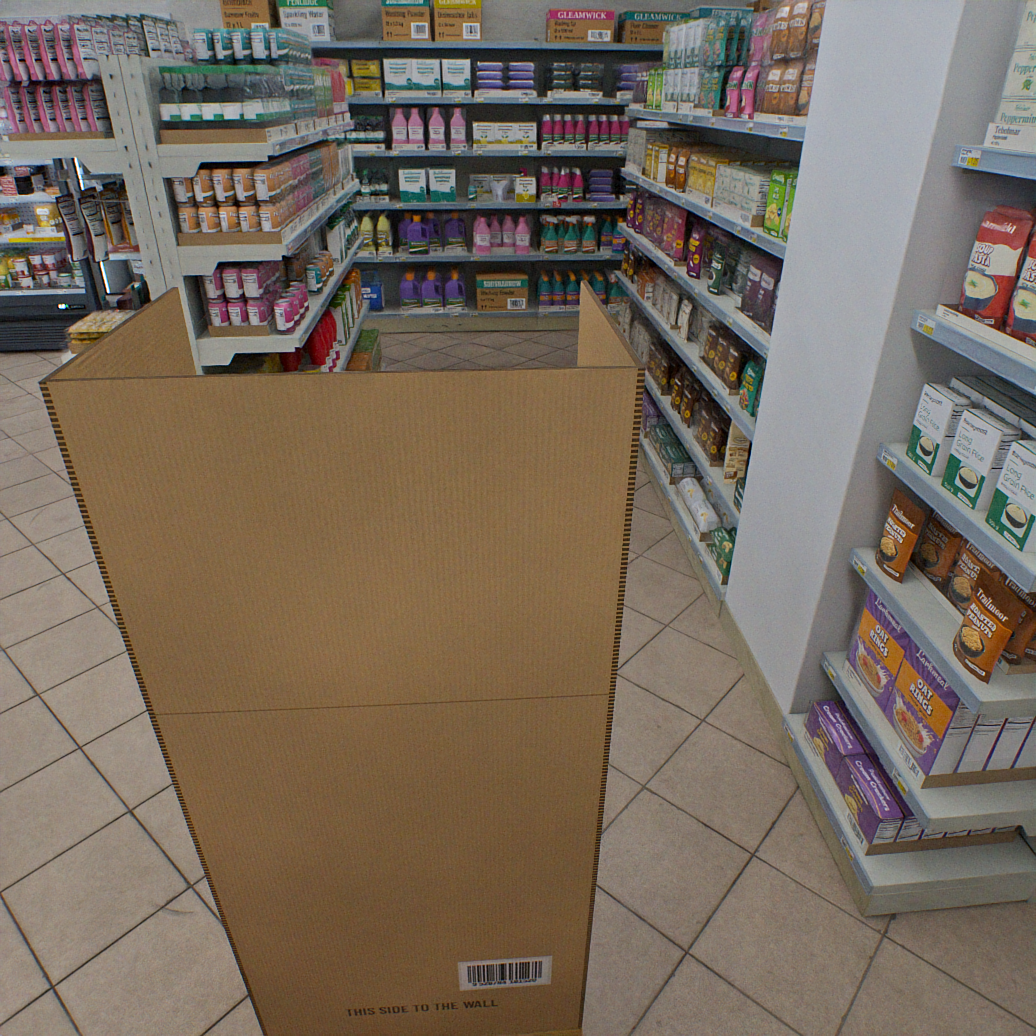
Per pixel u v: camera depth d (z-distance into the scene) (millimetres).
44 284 5409
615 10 5290
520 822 1076
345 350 3736
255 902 1127
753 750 2187
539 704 961
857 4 1624
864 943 1680
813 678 2083
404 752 986
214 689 908
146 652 872
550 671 934
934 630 1570
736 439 2793
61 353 5429
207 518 789
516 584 863
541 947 1245
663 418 3772
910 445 1630
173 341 1020
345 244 3845
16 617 2705
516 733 984
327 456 764
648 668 2498
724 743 2210
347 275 4229
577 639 911
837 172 1753
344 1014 1310
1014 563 1290
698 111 2965
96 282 5223
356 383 727
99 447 740
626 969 1632
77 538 3187
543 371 736
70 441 734
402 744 978
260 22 4858
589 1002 1570
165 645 869
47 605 2770
